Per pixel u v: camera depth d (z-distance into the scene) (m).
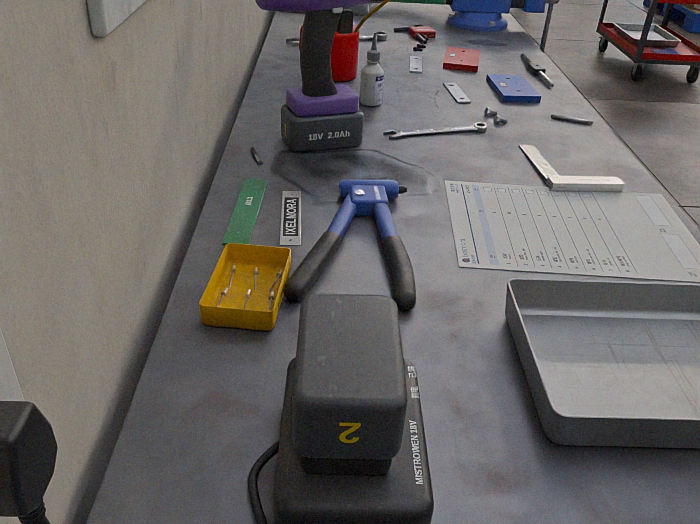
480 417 0.530
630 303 0.645
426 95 1.169
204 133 0.892
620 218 0.821
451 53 1.355
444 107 1.122
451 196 0.847
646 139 3.293
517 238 0.767
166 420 0.511
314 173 0.885
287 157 0.923
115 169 0.532
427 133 1.015
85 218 0.470
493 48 1.448
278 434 0.505
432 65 1.320
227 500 0.454
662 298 0.643
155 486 0.460
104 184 0.507
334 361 0.408
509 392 0.556
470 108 1.125
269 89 1.153
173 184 0.728
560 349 0.600
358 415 0.383
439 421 0.525
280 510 0.410
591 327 0.629
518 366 0.584
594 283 0.633
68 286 0.444
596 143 1.023
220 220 0.769
